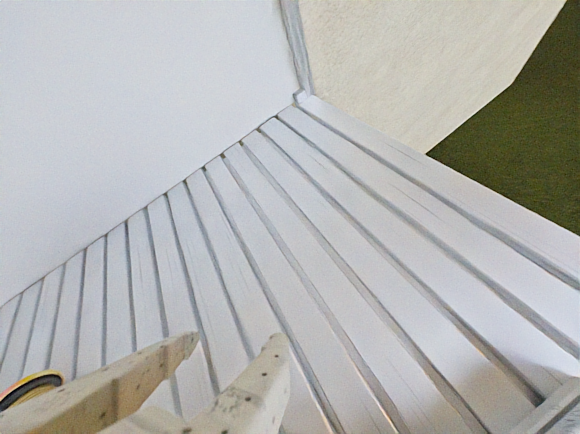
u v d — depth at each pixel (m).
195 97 0.298
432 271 0.185
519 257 0.171
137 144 0.298
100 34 0.215
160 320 0.246
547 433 0.114
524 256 0.179
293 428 0.161
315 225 0.244
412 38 0.549
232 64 0.295
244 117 0.357
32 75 0.209
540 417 0.123
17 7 0.181
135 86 0.255
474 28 0.675
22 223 0.289
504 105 1.180
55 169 0.268
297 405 0.167
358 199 0.244
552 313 0.149
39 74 0.211
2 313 0.342
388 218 0.221
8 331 0.317
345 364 0.171
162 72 0.260
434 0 0.509
